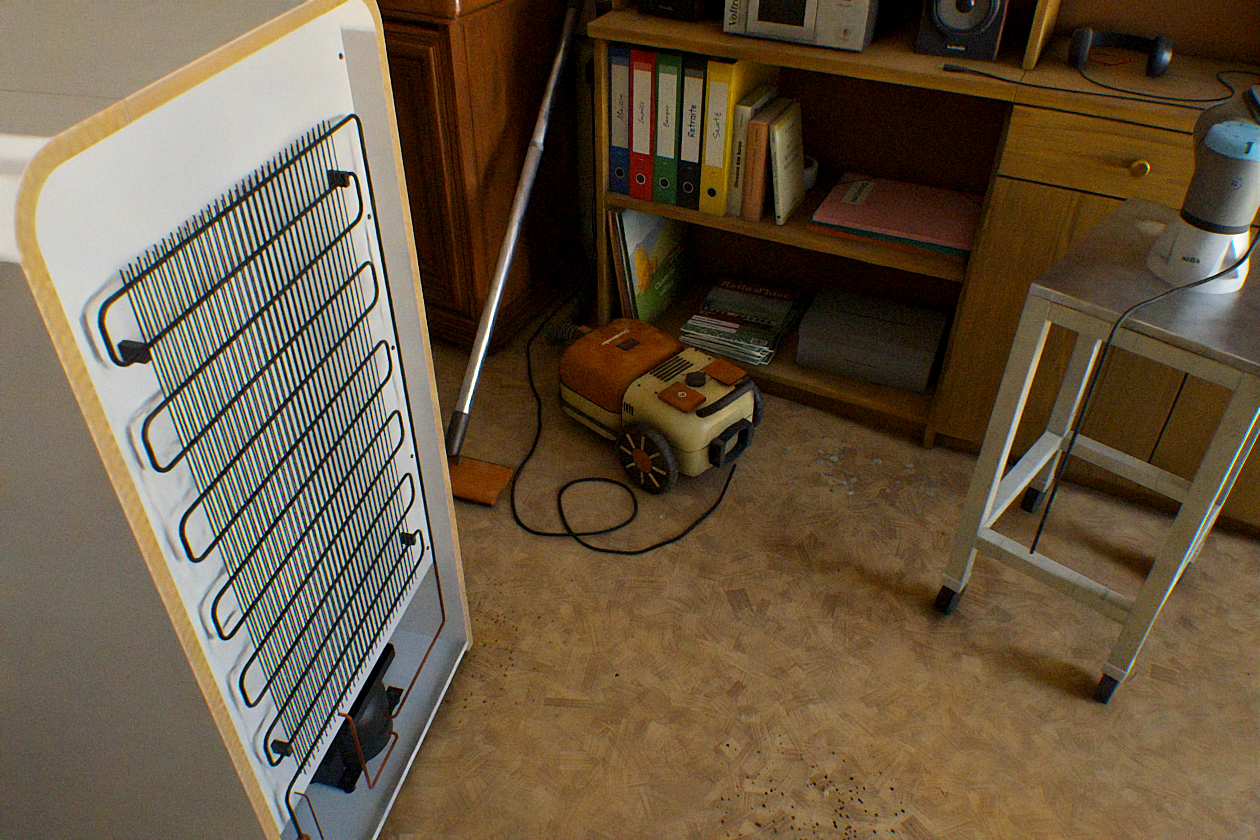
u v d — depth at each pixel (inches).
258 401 38.70
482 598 69.05
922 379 82.59
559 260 101.92
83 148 25.67
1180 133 59.52
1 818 48.94
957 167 81.01
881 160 83.80
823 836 54.77
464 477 77.47
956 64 66.48
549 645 65.64
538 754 59.03
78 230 28.10
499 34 81.01
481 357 80.20
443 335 94.60
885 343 81.96
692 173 79.71
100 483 28.97
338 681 48.49
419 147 84.42
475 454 82.02
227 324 35.94
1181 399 68.65
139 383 31.72
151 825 44.01
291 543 41.84
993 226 68.44
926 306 89.28
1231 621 66.96
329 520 44.39
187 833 43.42
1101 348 69.49
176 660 34.17
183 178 32.31
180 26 32.64
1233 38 66.58
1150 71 63.70
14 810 47.73
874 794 56.83
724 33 72.66
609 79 78.76
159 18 33.52
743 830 55.09
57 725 40.18
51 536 31.45
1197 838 54.25
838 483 78.82
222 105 33.73
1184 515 51.98
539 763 58.54
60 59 29.97
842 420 85.57
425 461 55.04
